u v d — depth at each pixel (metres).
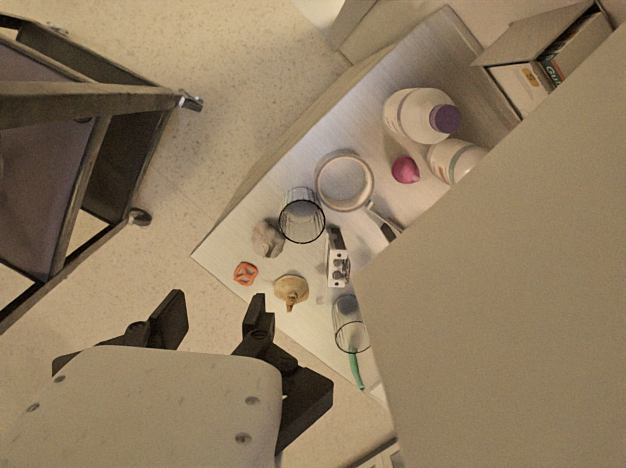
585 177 0.066
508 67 0.307
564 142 0.078
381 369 0.076
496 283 0.067
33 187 0.791
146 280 1.635
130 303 1.678
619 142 0.063
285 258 0.641
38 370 1.825
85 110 0.646
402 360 0.073
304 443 2.088
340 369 0.740
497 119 0.564
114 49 1.259
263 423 0.120
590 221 0.058
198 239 1.572
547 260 0.061
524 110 0.346
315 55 1.317
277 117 1.399
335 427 2.044
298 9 1.248
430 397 0.061
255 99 1.369
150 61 1.288
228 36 1.274
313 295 0.671
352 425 2.044
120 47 1.259
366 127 0.564
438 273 0.084
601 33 0.236
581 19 0.248
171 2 1.211
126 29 1.235
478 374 0.057
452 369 0.062
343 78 1.007
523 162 0.086
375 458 2.002
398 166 0.567
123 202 1.297
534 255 0.064
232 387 0.134
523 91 0.318
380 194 0.605
